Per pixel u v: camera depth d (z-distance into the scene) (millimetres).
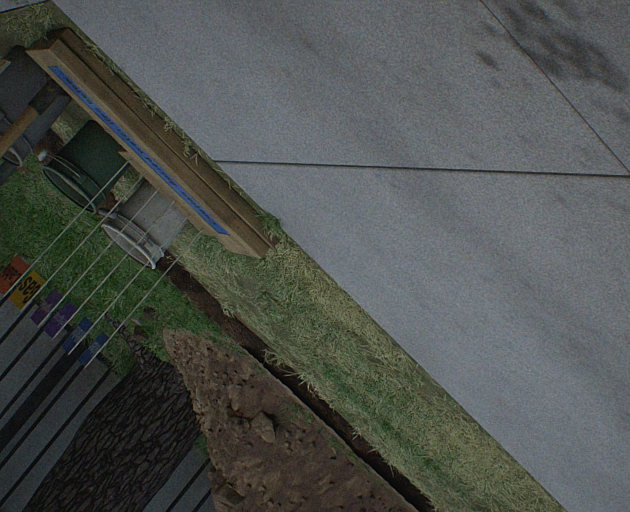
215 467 6320
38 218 5865
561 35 2199
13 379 7850
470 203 2951
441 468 5007
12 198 6078
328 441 5926
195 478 8050
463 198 2954
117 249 5582
